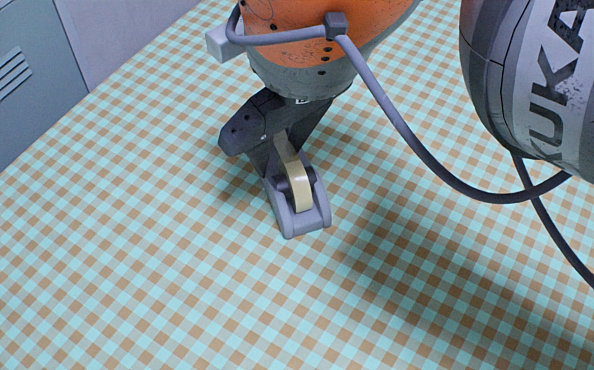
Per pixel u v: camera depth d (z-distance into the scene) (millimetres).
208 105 770
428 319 574
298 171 606
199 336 567
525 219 647
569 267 606
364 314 580
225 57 495
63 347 558
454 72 807
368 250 627
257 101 491
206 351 557
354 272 610
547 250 621
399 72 807
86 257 625
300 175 605
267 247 632
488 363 542
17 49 768
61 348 557
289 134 631
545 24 200
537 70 209
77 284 604
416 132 734
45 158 719
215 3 922
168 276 610
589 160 216
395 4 329
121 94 790
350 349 557
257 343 562
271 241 636
